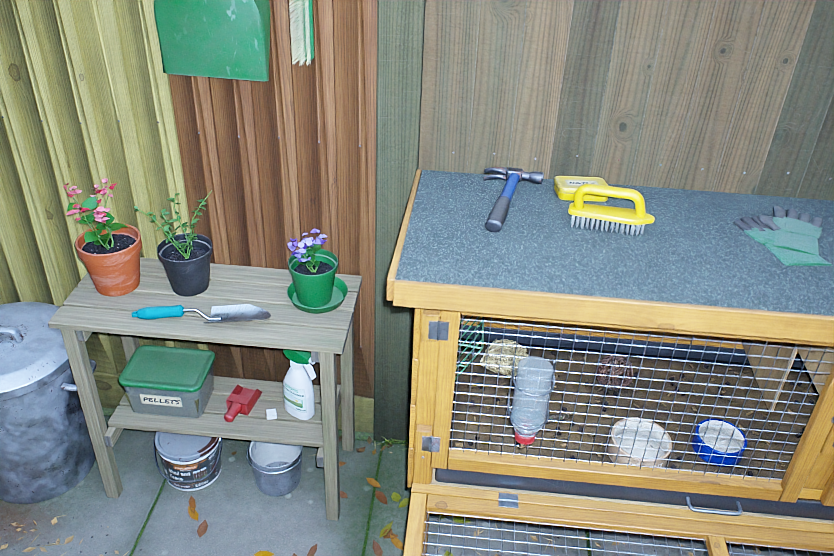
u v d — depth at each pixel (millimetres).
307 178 1944
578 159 1840
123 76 1829
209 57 1718
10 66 1852
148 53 1795
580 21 1668
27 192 2038
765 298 1290
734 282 1339
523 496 1610
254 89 1828
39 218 2079
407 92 1763
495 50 1717
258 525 2125
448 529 2137
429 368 1451
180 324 1843
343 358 2153
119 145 1938
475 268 1339
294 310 1904
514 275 1322
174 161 1944
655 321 1266
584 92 1750
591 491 1601
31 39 1800
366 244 2030
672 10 1639
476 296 1274
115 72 1827
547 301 1267
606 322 1274
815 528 1570
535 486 1609
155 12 1670
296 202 1976
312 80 1797
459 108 1796
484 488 1623
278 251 2074
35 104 1896
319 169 1922
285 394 2082
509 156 1847
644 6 1635
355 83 1791
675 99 1738
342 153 1898
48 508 2146
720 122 1756
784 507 1575
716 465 1683
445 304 1286
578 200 1511
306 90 1814
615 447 1667
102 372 2382
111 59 1811
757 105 1730
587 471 1535
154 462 2295
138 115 1893
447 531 2131
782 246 1461
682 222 1578
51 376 1951
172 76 1828
